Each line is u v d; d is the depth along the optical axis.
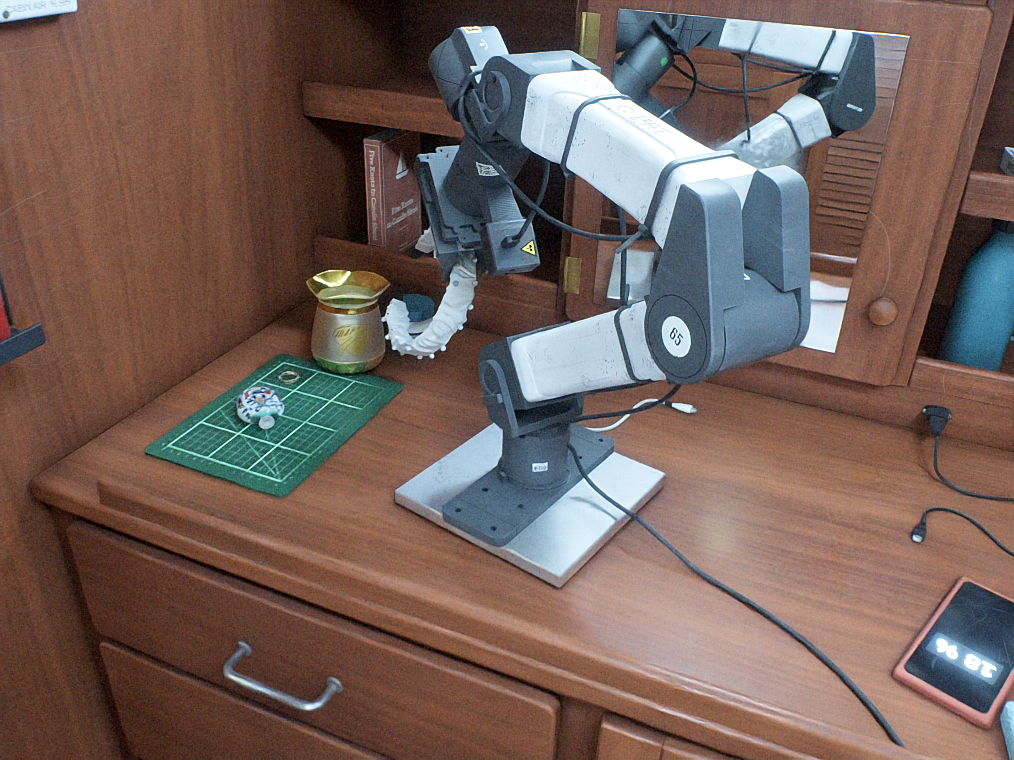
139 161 0.894
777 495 0.870
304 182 1.166
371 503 0.839
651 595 0.743
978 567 0.785
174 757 0.980
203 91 0.955
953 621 0.712
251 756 0.908
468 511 0.789
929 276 0.903
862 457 0.933
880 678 0.670
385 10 1.250
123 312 0.921
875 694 0.656
